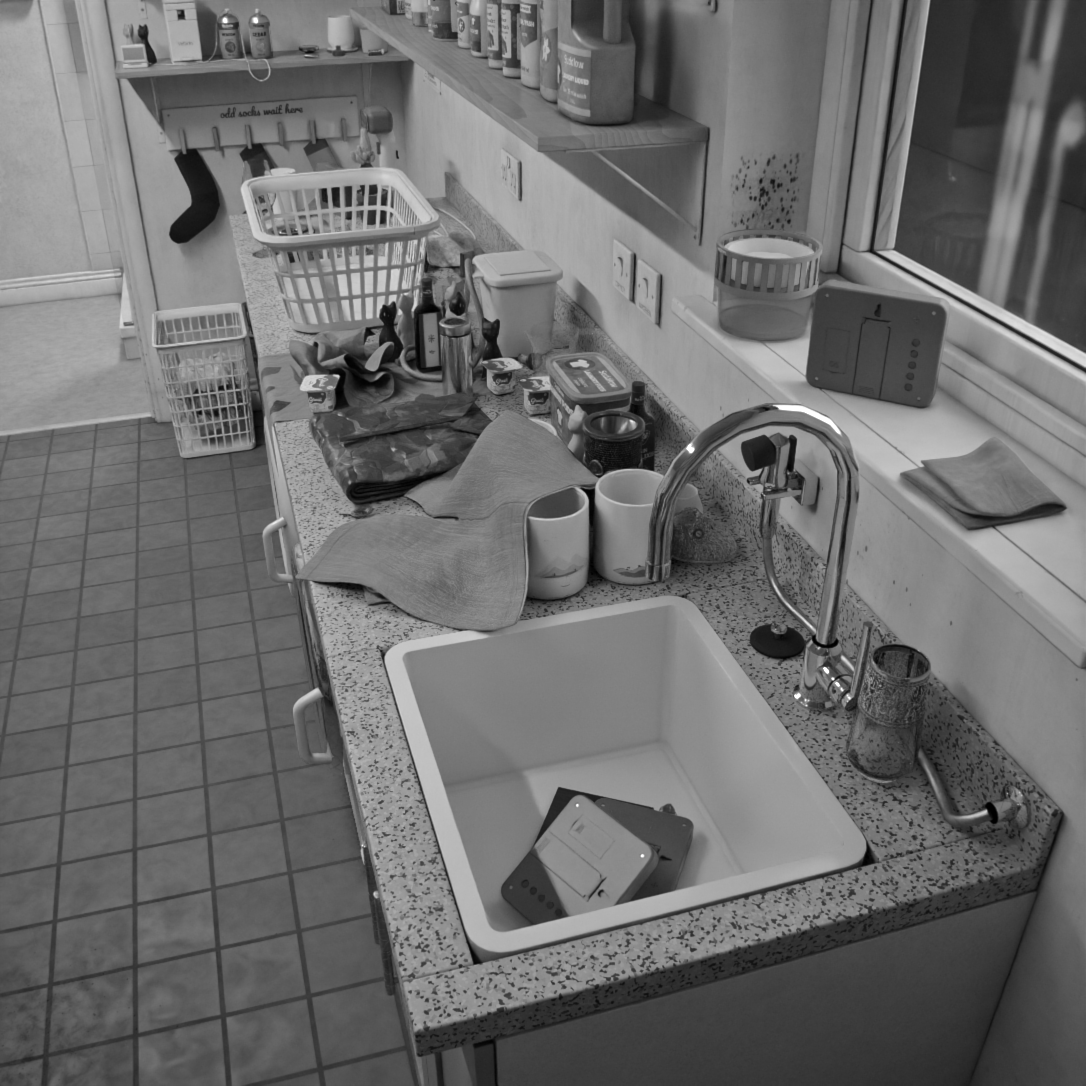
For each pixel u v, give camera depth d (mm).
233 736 2599
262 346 2255
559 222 2294
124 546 3321
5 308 5125
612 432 1637
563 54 1571
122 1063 1878
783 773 1226
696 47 1559
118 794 2435
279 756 2541
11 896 2188
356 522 1622
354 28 3591
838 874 1078
